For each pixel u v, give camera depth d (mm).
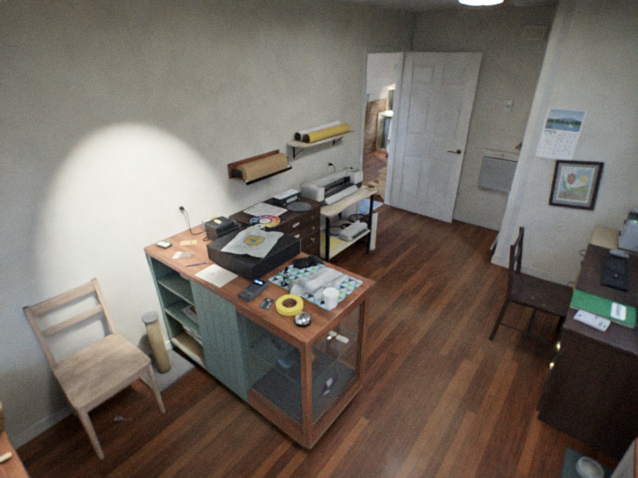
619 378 1941
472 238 4488
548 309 2581
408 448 2172
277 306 1861
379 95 8132
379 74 7956
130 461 2111
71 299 2156
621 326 2002
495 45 3971
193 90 2421
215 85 2539
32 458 2129
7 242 1863
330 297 1836
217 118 2627
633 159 2949
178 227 2632
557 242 3518
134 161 2250
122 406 2432
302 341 1681
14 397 2098
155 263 2529
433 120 4515
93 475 2044
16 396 2105
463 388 2546
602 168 3066
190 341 2806
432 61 4278
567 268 3546
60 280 2113
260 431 2271
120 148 2164
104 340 2331
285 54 2956
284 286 2053
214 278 2127
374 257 4101
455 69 4150
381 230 4689
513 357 2794
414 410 2396
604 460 2104
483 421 2324
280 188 3370
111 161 2145
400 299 3430
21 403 2138
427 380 2607
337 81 3575
